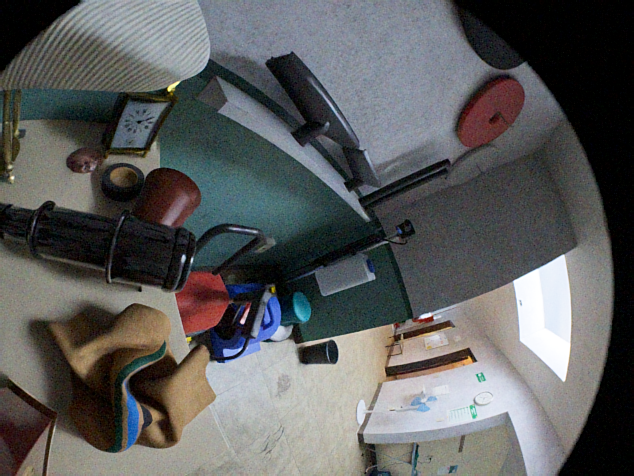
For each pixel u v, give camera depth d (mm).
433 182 739
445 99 204
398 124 350
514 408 657
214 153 384
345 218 1059
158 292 210
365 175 489
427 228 961
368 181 527
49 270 115
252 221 807
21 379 63
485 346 2152
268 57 166
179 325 218
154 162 248
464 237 795
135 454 120
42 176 103
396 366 3708
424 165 573
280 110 301
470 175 598
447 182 678
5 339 59
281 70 170
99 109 145
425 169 495
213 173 453
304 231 1106
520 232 477
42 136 87
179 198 190
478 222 706
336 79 222
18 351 69
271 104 280
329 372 2026
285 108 297
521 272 509
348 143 351
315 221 997
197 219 652
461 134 301
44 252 90
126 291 181
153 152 249
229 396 1102
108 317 158
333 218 1016
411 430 1636
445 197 834
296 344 1751
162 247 147
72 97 87
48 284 112
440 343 3467
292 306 1273
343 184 541
